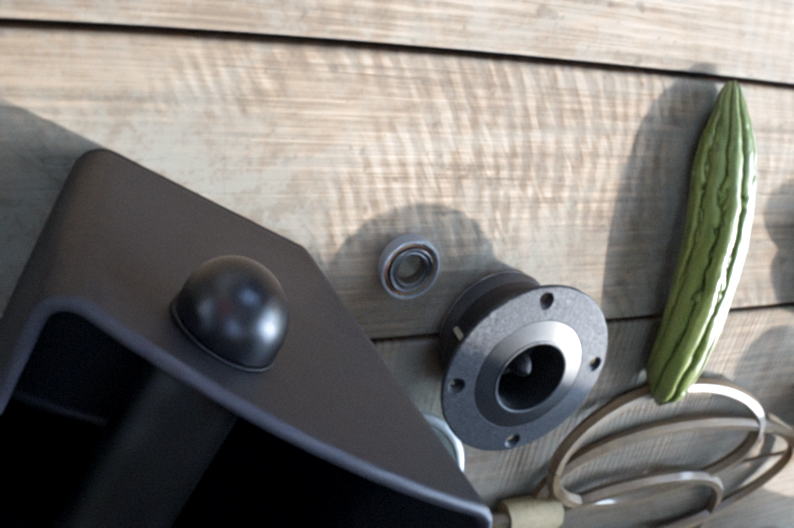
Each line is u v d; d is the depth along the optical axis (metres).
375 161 0.318
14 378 0.172
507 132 0.335
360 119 0.306
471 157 0.335
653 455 0.504
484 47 0.312
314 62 0.288
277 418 0.173
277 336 0.187
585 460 0.461
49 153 0.267
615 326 0.426
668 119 0.366
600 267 0.398
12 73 0.249
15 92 0.252
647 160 0.374
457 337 0.359
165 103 0.274
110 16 0.253
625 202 0.382
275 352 0.190
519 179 0.350
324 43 0.291
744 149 0.358
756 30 0.361
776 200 0.426
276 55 0.281
